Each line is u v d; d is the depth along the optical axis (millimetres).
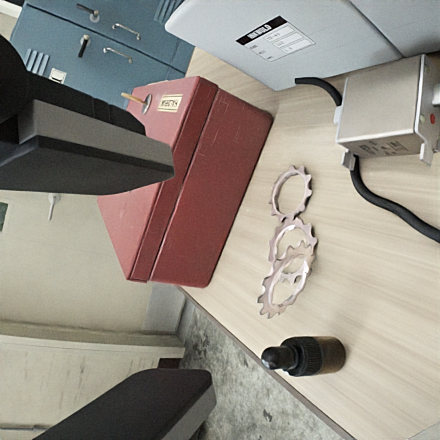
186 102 244
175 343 2120
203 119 253
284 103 277
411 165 167
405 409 138
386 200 170
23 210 1619
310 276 211
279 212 245
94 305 1910
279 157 267
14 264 1639
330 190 213
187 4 187
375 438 146
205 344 1922
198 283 305
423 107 141
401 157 173
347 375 170
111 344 1838
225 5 177
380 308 164
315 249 213
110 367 1871
